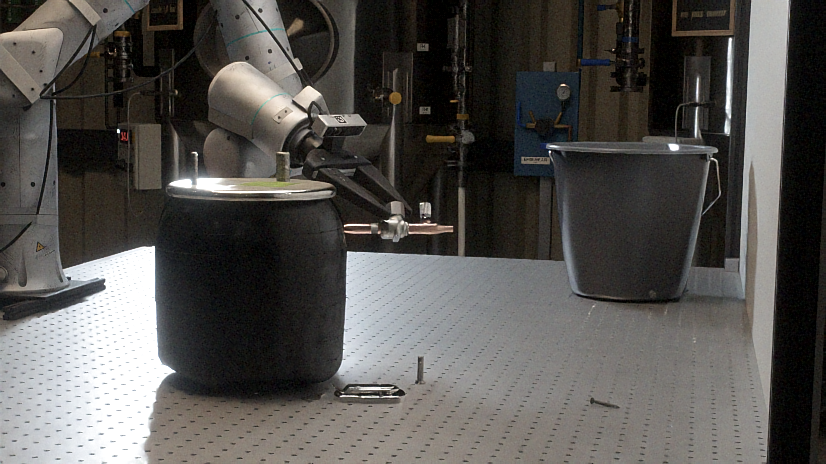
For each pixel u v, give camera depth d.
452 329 2.128
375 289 2.519
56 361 1.839
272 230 1.640
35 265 2.257
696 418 1.588
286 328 1.654
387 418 1.562
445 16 4.398
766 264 1.772
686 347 2.016
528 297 2.457
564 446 1.455
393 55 4.261
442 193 5.034
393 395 1.640
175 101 4.405
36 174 2.246
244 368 1.648
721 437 1.504
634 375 1.816
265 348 1.648
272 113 2.096
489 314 2.271
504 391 1.708
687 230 2.409
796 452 1.035
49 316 2.178
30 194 2.243
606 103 5.388
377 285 2.568
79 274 2.641
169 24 4.347
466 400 1.657
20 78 2.149
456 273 2.752
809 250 1.018
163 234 1.688
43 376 1.747
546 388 1.729
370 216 4.547
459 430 1.514
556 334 2.101
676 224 2.386
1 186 2.233
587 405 1.646
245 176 2.178
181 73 4.367
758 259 2.002
